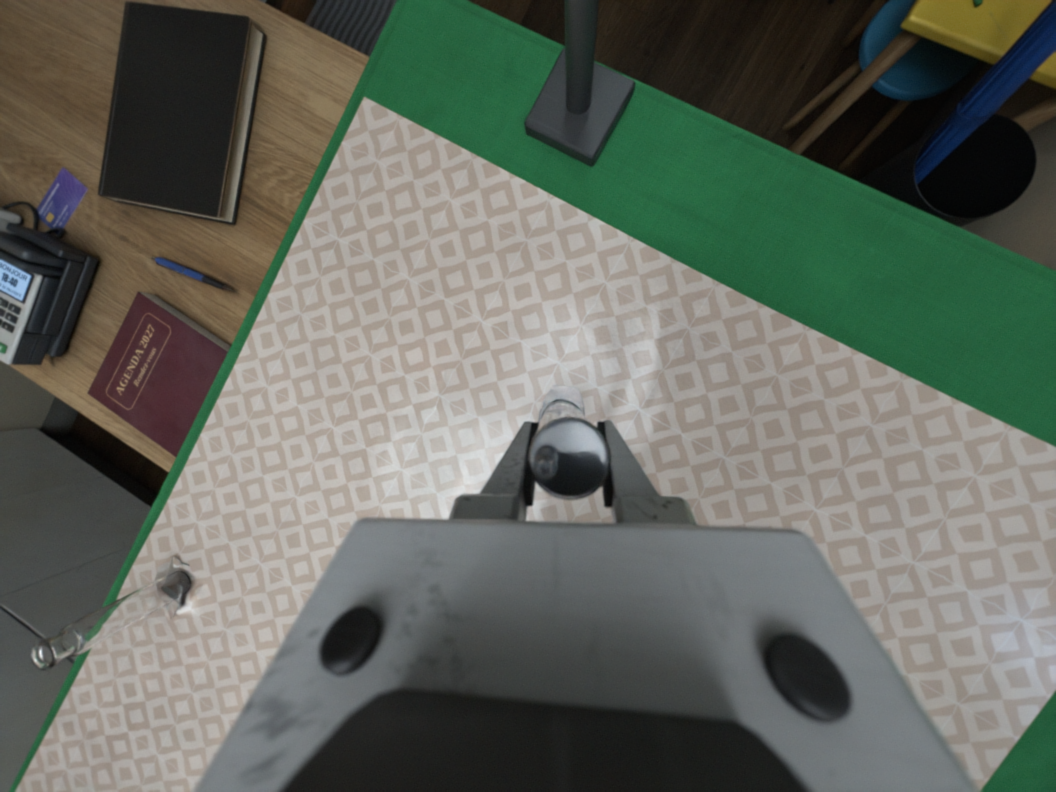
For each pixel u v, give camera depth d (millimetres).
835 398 228
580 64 196
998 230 621
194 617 289
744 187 233
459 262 257
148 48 437
